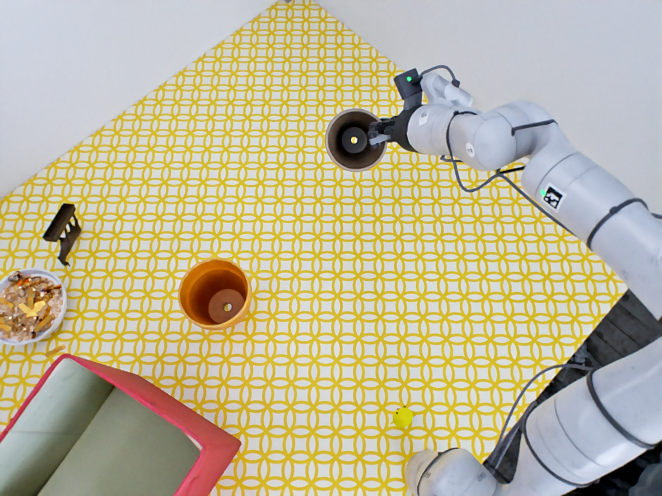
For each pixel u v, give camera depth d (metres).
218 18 1.284
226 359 1.037
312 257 1.118
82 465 0.912
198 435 0.737
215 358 1.038
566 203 0.513
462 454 0.680
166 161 1.213
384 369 1.027
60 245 1.090
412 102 0.751
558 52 0.913
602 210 0.485
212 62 1.323
